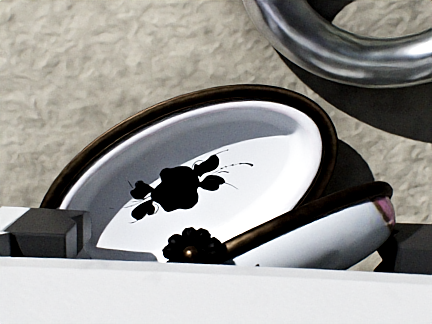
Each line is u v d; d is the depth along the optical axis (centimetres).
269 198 13.0
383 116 13.3
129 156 12.7
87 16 12.7
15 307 5.7
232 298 6.0
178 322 5.5
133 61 12.9
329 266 9.8
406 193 13.6
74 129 13.1
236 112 12.5
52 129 13.1
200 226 13.1
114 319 5.5
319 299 6.0
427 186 13.6
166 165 12.9
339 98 13.2
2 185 13.2
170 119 12.1
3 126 13.0
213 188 13.0
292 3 11.9
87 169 12.2
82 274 6.4
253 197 13.0
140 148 12.7
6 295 5.9
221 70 13.0
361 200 9.8
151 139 12.5
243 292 6.1
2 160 13.1
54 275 6.4
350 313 5.8
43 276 6.4
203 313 5.7
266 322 5.6
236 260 9.2
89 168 12.2
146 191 13.0
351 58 11.9
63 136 13.1
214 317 5.6
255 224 12.7
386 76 11.9
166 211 13.1
